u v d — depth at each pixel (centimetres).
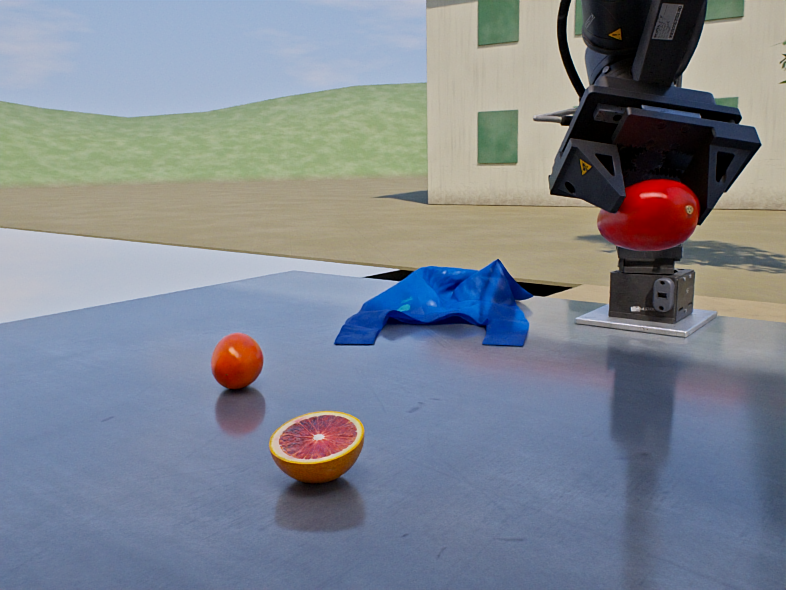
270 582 42.8
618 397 74.2
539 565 44.0
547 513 50.4
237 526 49.4
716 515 49.6
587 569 43.4
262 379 82.9
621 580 42.3
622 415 69.1
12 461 61.2
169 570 44.3
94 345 100.2
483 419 68.7
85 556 46.0
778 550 45.1
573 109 55.0
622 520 49.2
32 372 87.6
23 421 70.8
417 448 62.2
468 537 47.4
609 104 47.4
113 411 73.1
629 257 103.6
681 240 45.7
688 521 48.9
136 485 56.1
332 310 120.4
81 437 66.3
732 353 89.6
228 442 64.4
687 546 45.8
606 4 48.1
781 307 531.5
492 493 53.5
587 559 44.5
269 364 89.0
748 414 68.6
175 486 55.8
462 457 60.1
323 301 128.3
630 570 43.2
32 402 76.4
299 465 53.1
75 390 80.2
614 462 58.5
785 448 60.6
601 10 48.7
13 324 114.7
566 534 47.5
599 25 49.8
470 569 43.7
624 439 63.2
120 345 99.9
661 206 44.6
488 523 49.2
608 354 90.3
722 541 46.3
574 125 48.9
